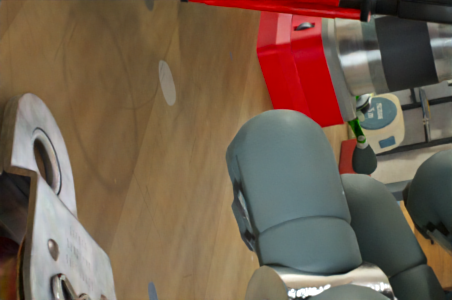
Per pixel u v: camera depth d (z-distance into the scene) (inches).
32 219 11.62
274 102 32.27
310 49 31.38
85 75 17.02
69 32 16.65
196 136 23.05
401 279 6.24
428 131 204.67
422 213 6.70
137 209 18.37
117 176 17.67
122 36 19.25
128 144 18.52
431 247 135.41
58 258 11.92
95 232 16.24
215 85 25.59
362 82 32.25
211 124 24.53
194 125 23.05
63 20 16.48
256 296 4.85
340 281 4.70
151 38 21.03
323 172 4.99
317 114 32.60
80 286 12.43
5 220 12.90
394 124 48.92
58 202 12.49
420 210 6.71
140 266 17.98
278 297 4.63
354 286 4.55
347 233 4.88
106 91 17.88
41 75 15.24
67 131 15.85
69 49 16.52
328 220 4.84
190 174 22.05
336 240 4.80
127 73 19.16
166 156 20.61
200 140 23.32
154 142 20.02
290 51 31.28
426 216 6.69
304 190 4.89
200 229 22.04
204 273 21.73
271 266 4.73
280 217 4.85
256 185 4.96
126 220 17.71
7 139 12.75
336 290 4.52
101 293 13.11
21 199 12.78
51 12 16.03
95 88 17.38
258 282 4.83
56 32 16.10
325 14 16.70
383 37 31.58
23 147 12.95
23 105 13.34
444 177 6.57
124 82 18.90
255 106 29.79
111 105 18.01
